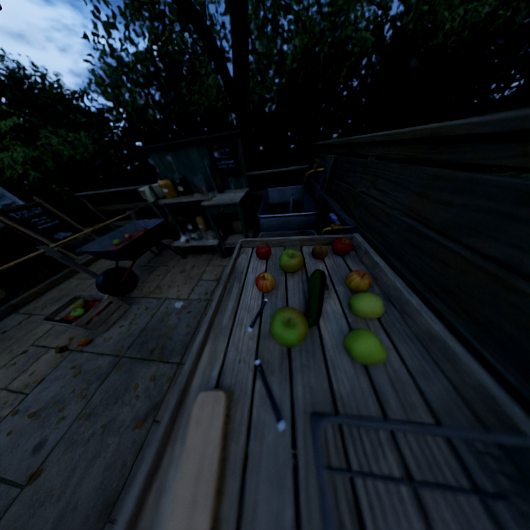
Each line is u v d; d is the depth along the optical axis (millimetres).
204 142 1359
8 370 1074
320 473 113
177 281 1657
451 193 276
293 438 540
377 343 228
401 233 391
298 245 572
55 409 858
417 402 213
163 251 2271
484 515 147
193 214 2021
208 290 1486
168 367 967
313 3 7485
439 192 297
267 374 260
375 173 495
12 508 611
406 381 232
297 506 543
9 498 632
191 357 272
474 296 245
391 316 316
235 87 1316
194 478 161
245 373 265
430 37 1874
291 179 3779
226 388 251
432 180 311
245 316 358
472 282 247
